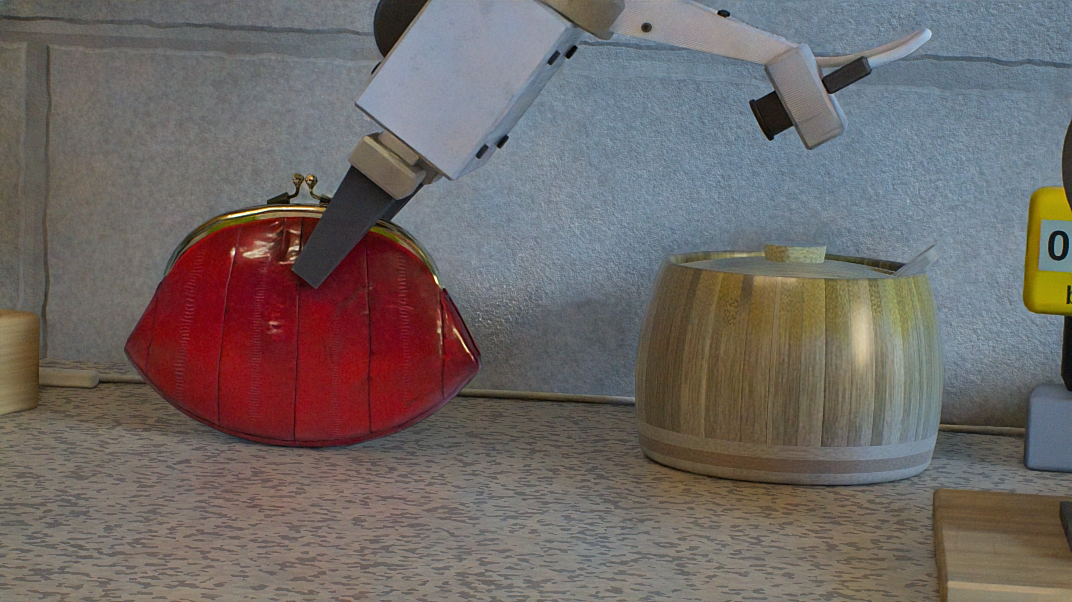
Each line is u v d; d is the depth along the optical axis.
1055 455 1.066
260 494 0.957
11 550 0.850
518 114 1.045
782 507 0.972
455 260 1.240
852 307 1.010
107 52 1.276
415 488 0.980
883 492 1.010
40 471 0.984
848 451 1.013
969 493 0.951
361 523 0.914
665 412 1.034
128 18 1.271
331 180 1.252
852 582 0.852
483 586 0.826
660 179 1.210
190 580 0.818
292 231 1.043
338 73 1.246
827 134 0.996
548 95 1.220
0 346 1.096
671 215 1.211
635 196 1.214
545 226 1.227
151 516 0.911
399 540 0.888
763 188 1.198
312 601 0.797
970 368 1.181
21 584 0.804
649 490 0.995
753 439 1.012
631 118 1.211
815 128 0.997
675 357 1.028
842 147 1.187
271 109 1.257
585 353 1.228
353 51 1.243
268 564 0.844
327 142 1.251
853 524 0.946
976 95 1.169
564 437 1.104
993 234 1.173
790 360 1.006
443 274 1.242
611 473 1.027
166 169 1.274
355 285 1.036
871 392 1.012
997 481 1.043
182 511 0.922
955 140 1.173
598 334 1.225
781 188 1.196
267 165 1.260
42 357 1.301
